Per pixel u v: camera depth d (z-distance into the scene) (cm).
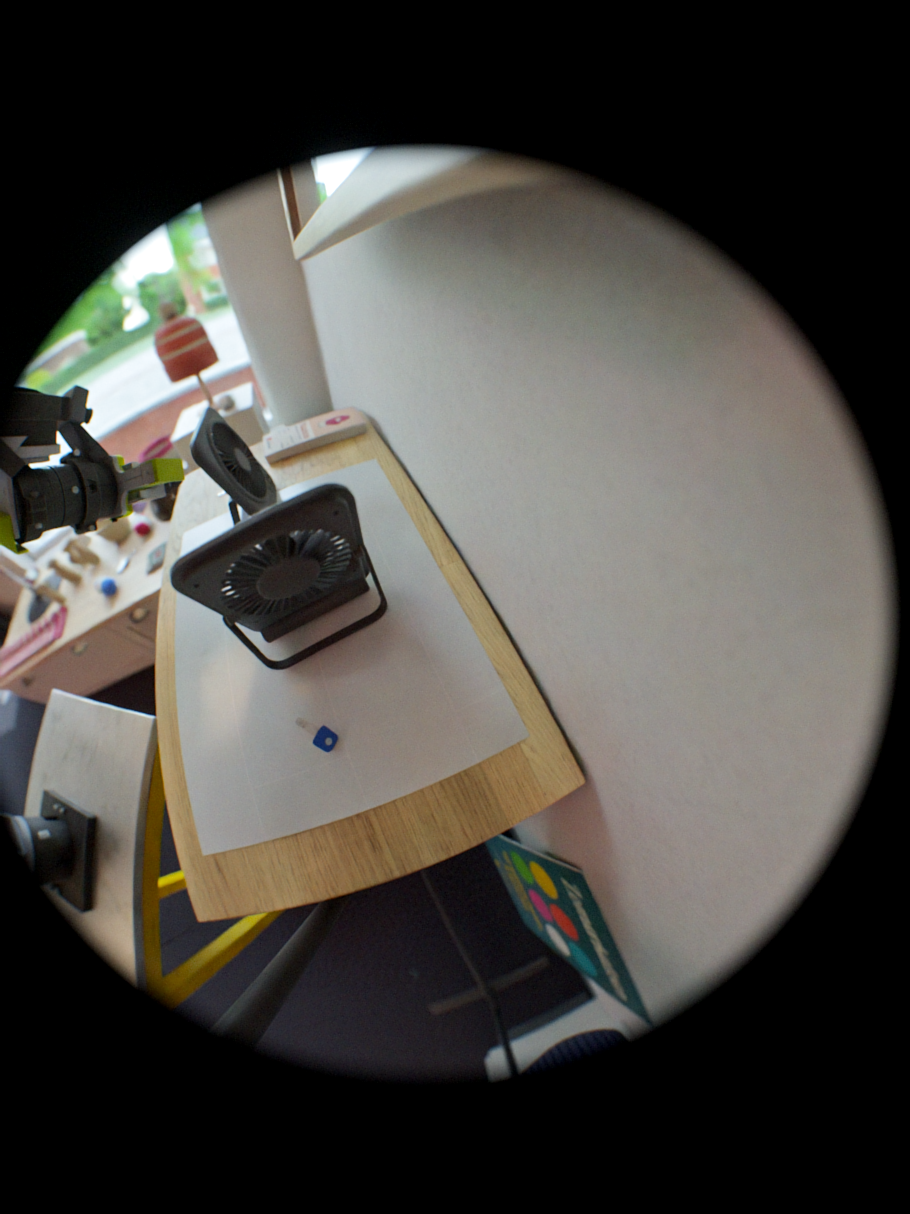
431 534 38.8
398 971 59.6
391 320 26.8
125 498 19.1
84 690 90.3
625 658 16.9
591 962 33.8
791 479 5.3
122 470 18.0
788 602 6.6
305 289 68.8
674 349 6.8
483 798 24.3
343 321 44.7
